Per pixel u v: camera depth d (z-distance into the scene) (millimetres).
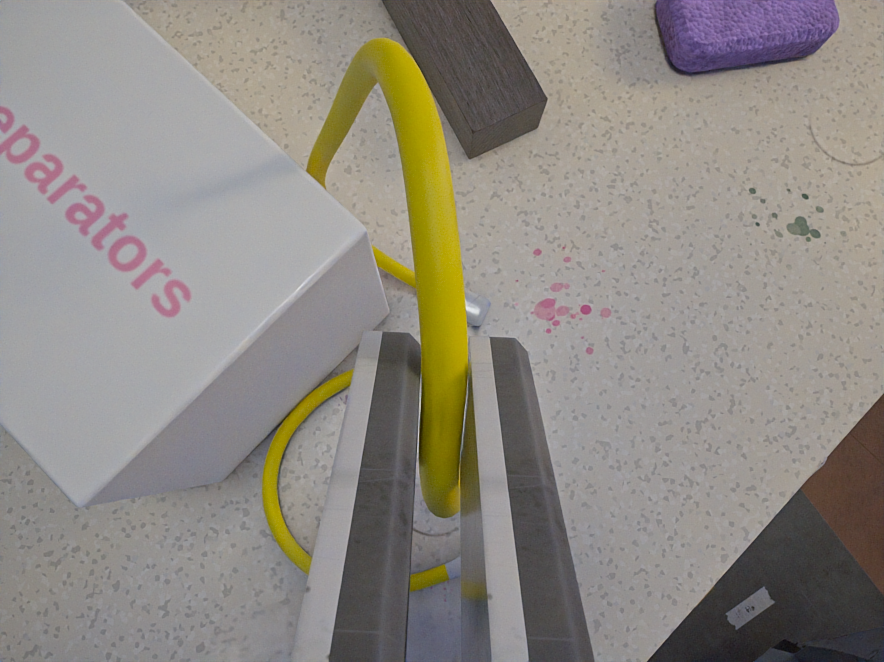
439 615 277
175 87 191
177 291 179
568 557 61
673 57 325
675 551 285
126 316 177
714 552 285
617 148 323
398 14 318
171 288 179
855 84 333
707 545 286
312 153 191
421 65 322
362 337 92
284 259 182
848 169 323
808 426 297
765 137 326
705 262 312
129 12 196
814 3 317
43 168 185
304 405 285
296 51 330
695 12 314
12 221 182
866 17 341
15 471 285
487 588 56
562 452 292
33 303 177
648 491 290
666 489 290
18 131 188
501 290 307
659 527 287
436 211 84
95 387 173
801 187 321
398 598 56
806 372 302
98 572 278
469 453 83
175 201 184
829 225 317
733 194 319
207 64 327
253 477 287
